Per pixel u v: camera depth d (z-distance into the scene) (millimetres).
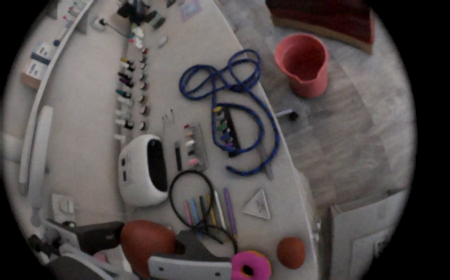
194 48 673
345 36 924
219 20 643
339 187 878
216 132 521
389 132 731
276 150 408
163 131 643
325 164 965
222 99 538
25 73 370
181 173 545
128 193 542
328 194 908
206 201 484
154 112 701
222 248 421
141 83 820
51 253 78
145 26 1039
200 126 558
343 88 979
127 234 133
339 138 946
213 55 606
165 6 982
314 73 1114
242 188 439
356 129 886
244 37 1547
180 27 781
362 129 860
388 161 706
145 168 528
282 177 393
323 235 847
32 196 171
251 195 422
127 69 889
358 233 427
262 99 467
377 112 806
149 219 584
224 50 584
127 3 909
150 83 774
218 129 470
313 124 1064
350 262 401
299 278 293
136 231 135
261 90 475
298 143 1096
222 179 475
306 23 1113
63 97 620
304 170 1034
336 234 479
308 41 937
